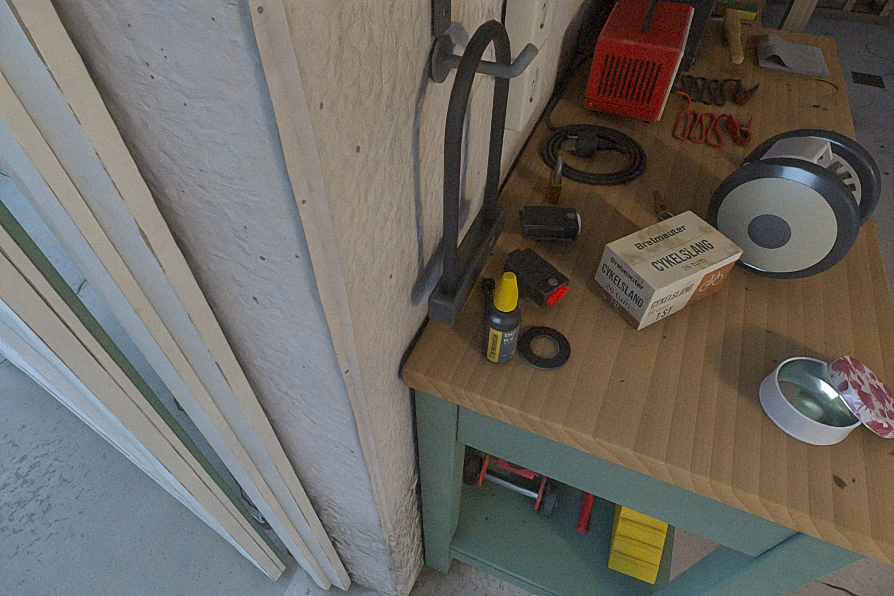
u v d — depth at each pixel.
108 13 0.257
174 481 0.758
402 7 0.330
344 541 0.930
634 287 0.554
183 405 0.608
